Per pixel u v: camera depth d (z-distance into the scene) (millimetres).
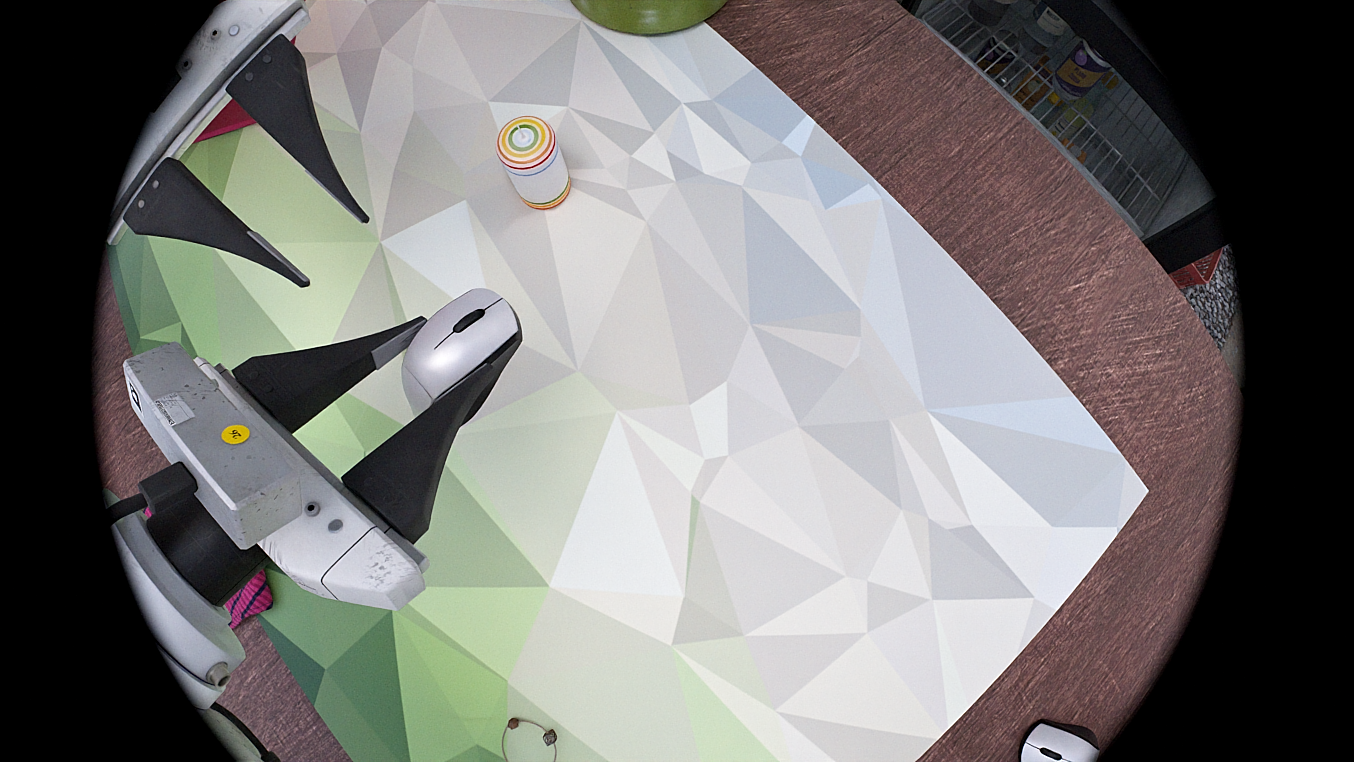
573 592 391
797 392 419
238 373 228
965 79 479
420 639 384
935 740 364
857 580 390
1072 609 382
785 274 439
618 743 368
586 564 395
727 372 423
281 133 227
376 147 469
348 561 187
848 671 376
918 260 440
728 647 382
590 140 466
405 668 379
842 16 495
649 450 411
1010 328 428
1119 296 434
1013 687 371
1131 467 402
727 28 492
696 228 448
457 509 403
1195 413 411
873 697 372
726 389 420
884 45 487
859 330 428
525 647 383
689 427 414
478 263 444
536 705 374
